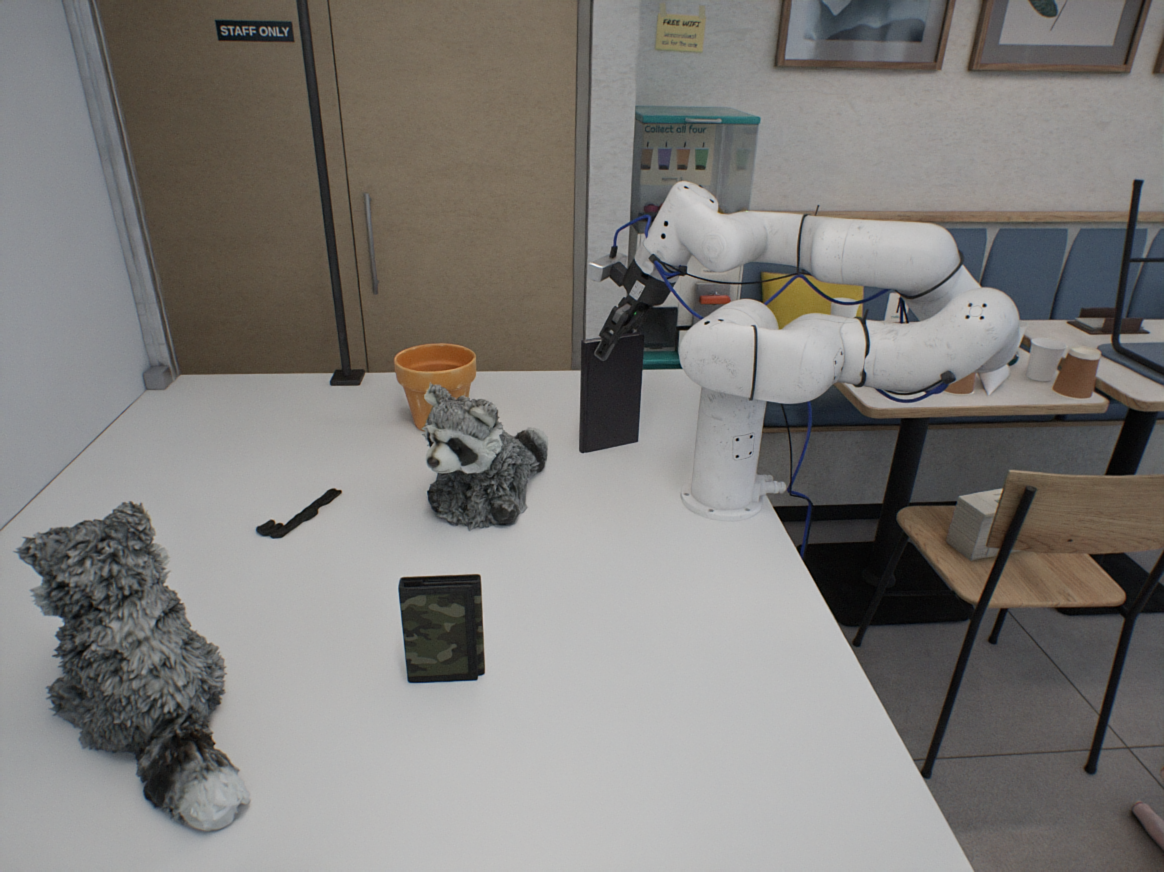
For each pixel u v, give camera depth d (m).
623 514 1.175
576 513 1.175
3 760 0.761
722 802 0.734
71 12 1.291
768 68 2.496
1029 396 1.897
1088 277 2.823
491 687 0.858
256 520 1.143
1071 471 2.702
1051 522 1.500
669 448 1.368
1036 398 1.887
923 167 2.676
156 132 1.759
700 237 1.094
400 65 1.739
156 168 1.792
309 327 1.987
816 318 1.000
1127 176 2.747
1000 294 0.897
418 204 1.875
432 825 0.707
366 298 1.966
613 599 0.997
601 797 0.736
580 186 1.904
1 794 0.728
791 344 0.947
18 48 1.168
